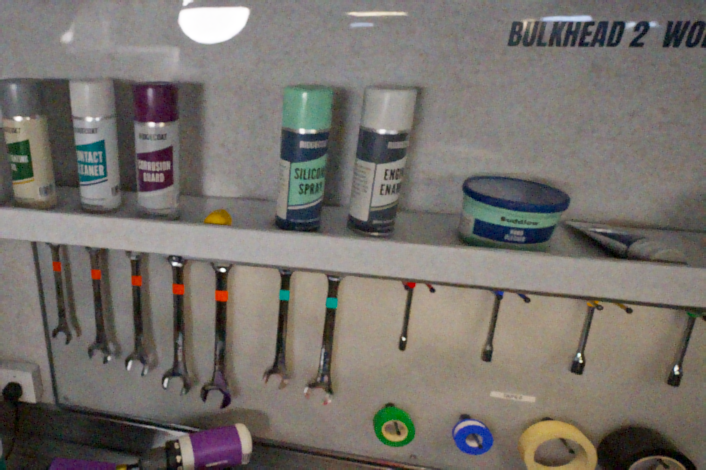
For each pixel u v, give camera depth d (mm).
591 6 574
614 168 632
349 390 833
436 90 644
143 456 757
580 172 643
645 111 601
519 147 648
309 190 598
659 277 481
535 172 655
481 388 775
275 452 926
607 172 636
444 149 670
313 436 888
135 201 747
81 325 932
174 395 926
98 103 642
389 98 555
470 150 663
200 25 680
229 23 670
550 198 544
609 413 760
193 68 704
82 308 895
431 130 664
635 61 584
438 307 756
